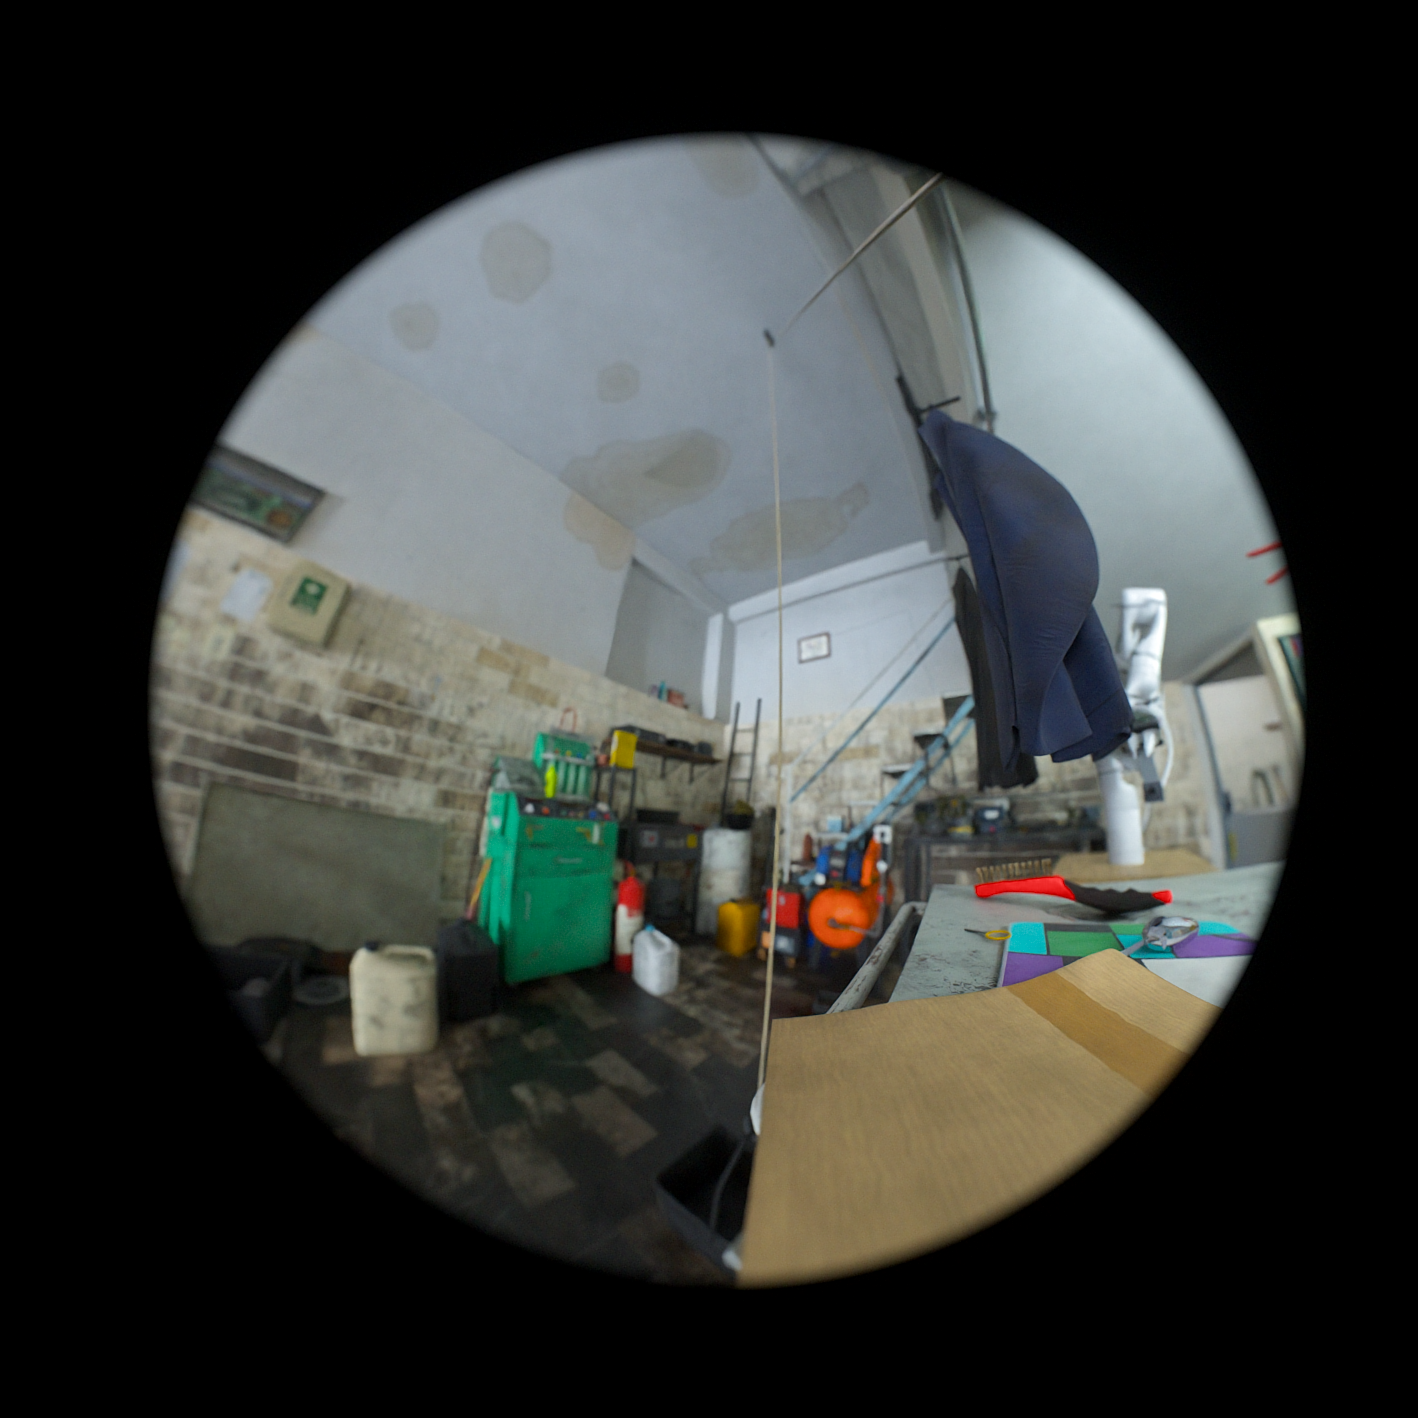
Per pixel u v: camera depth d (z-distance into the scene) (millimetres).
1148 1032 73
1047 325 283
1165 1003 84
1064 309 244
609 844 1818
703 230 886
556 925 1456
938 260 255
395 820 1417
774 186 655
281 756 973
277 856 862
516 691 2166
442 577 1788
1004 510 342
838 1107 98
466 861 1707
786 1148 78
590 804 1849
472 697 1906
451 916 1546
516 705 2155
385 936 1181
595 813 1837
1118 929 204
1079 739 275
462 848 1705
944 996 178
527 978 1261
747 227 866
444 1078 583
